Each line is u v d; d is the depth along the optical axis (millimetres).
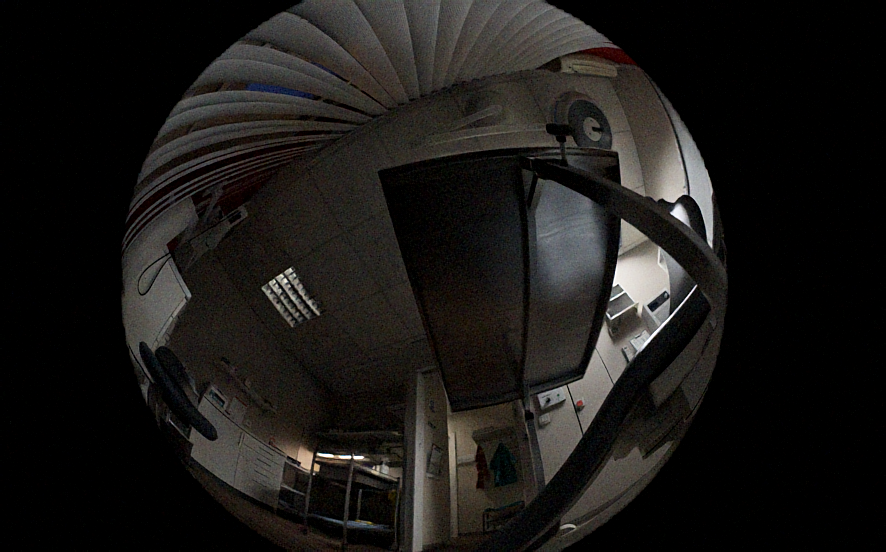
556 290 702
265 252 2248
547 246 628
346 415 3175
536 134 1653
